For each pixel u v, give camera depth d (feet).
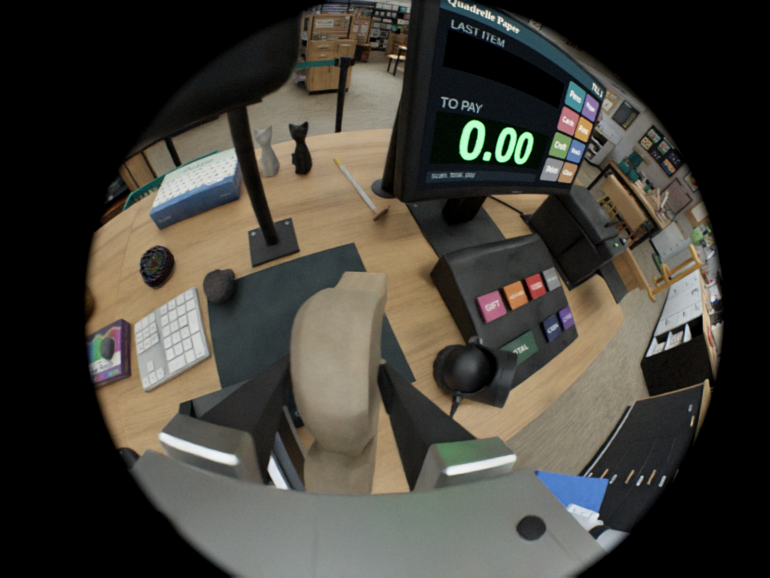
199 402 0.658
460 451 0.181
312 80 6.889
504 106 0.580
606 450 3.708
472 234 1.398
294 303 1.017
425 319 1.135
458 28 0.315
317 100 7.527
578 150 0.877
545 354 1.120
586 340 1.333
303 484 0.576
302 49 6.549
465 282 1.048
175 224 1.017
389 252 1.237
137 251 0.878
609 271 1.312
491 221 1.495
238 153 0.571
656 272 9.159
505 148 0.734
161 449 0.586
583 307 1.442
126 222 0.907
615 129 9.872
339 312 0.321
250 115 6.426
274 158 1.216
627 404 4.861
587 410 4.488
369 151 1.577
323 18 4.386
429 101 0.504
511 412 1.042
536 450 3.897
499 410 1.035
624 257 2.203
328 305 0.329
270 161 1.193
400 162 0.676
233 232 1.090
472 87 0.496
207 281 0.821
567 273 1.468
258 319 0.951
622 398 4.891
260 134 1.003
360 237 1.237
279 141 5.831
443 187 0.781
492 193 0.908
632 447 3.058
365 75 10.261
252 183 0.711
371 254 1.210
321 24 4.672
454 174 0.754
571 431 4.197
